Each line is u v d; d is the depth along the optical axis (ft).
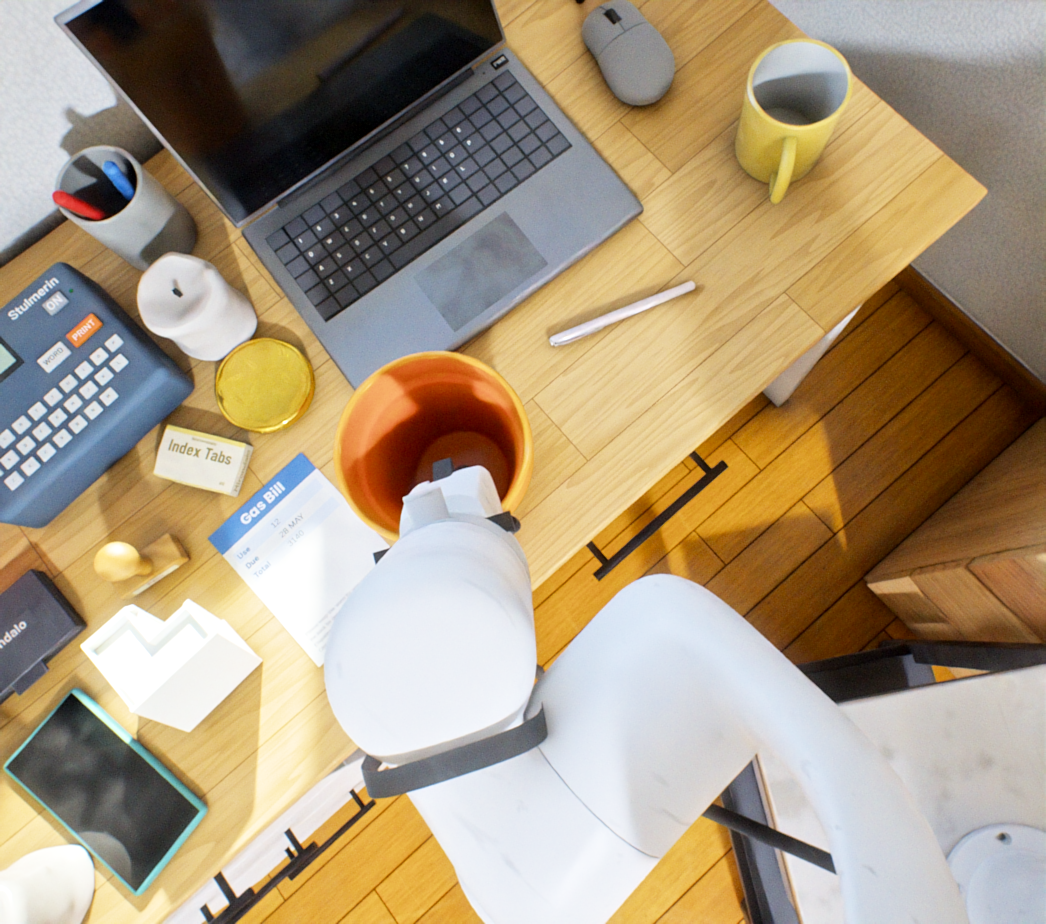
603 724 0.923
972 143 3.612
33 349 2.288
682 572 4.446
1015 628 3.067
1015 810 2.223
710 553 4.458
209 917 2.899
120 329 2.285
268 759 2.169
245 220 2.456
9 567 2.342
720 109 2.506
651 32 2.446
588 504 2.258
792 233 2.396
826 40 3.898
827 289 2.349
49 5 2.139
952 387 4.569
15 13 2.108
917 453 4.500
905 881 0.735
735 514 4.496
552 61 2.589
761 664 0.879
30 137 2.355
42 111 2.321
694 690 0.910
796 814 2.256
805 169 2.371
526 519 2.261
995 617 3.144
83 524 2.355
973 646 3.162
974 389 4.557
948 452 4.489
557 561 2.228
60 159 2.462
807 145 2.230
